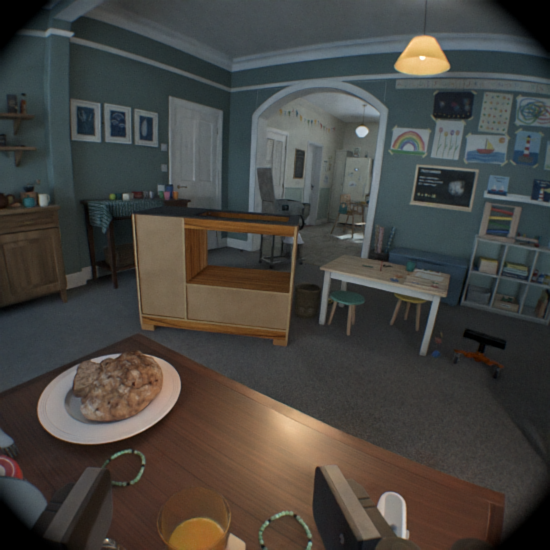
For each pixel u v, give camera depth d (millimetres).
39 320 2365
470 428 1538
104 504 87
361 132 6605
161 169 3883
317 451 513
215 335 2368
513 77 2748
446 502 416
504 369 2089
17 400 552
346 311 2957
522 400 1749
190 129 4143
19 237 2253
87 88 2855
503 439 1450
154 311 2332
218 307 2257
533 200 2873
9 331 2151
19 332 2156
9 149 2267
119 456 469
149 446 496
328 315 2844
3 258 2177
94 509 79
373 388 1861
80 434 478
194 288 2234
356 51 3509
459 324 2806
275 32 3362
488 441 1443
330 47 3604
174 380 641
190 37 3561
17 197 2567
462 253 3461
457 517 390
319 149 7792
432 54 1988
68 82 2588
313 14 2876
